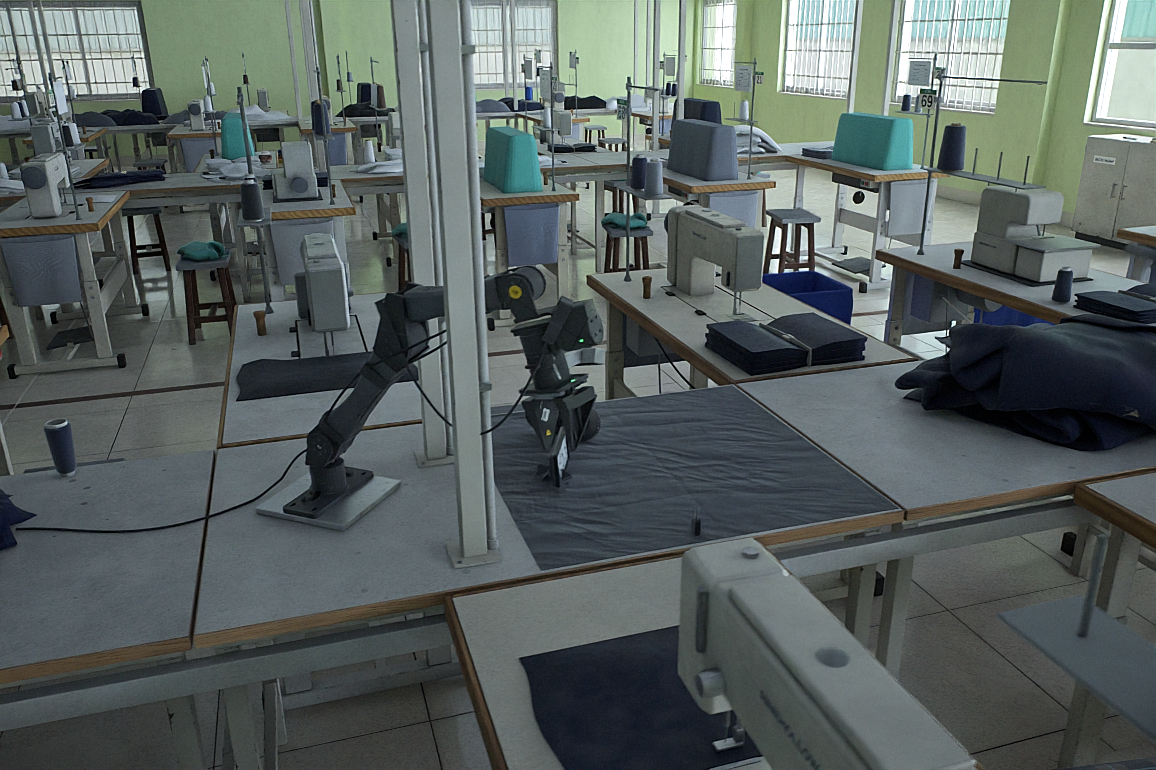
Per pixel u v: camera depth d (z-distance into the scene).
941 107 9.343
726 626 0.965
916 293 3.708
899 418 2.097
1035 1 7.975
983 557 2.955
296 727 2.263
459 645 1.337
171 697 1.390
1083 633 0.784
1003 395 1.957
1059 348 1.954
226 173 6.005
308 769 2.132
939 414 2.116
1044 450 1.927
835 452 1.931
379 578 1.501
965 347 2.060
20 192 5.459
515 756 1.126
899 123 5.782
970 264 3.448
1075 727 1.955
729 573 1.006
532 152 5.162
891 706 0.793
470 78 1.305
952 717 2.267
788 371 2.398
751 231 2.751
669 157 6.023
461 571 1.518
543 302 5.861
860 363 2.449
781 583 0.972
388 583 1.487
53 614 1.418
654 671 1.245
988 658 2.479
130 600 1.451
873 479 1.812
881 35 10.032
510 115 10.763
